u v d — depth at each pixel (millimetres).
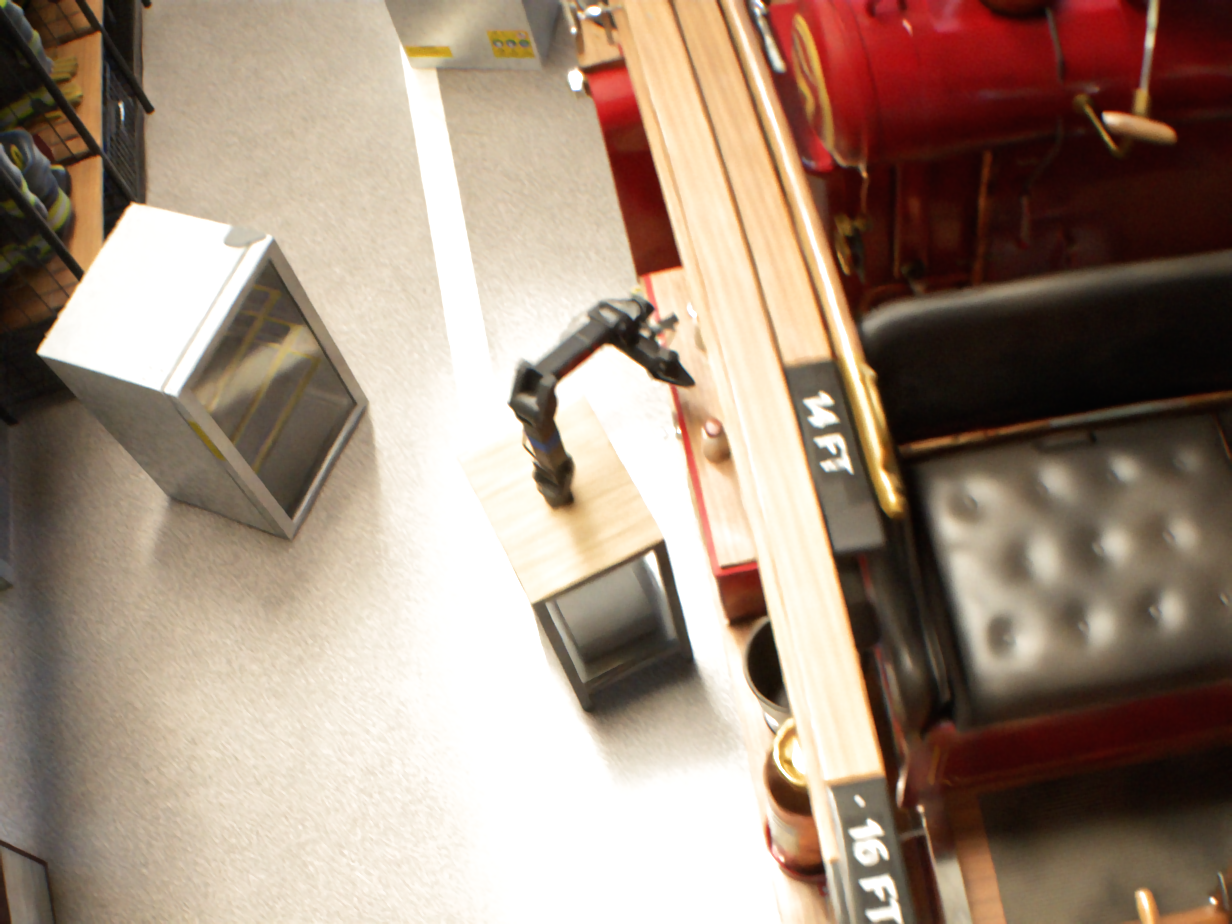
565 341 2867
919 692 2173
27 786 4215
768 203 2063
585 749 3897
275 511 4038
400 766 3991
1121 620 2174
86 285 3524
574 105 4361
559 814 3874
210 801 4083
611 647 3759
